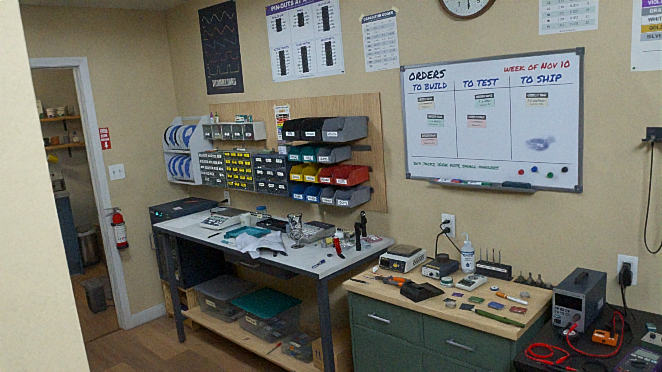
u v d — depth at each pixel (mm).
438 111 2248
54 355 646
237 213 3151
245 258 2646
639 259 1784
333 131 2462
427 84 2260
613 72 1724
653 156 1688
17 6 584
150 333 3654
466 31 2085
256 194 3388
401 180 2488
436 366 1950
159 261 3760
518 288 1995
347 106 2628
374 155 2564
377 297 2077
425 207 2418
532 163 1989
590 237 1894
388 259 2312
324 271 2211
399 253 2323
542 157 1955
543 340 1661
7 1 576
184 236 3010
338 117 2606
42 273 629
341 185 2761
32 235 617
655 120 1662
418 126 2340
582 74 1786
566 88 1839
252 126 3229
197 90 3653
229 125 3386
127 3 3380
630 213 1776
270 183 3045
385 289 2101
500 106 2036
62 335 652
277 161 2899
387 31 2366
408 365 2056
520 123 1991
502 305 1844
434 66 2216
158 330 3693
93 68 3422
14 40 585
